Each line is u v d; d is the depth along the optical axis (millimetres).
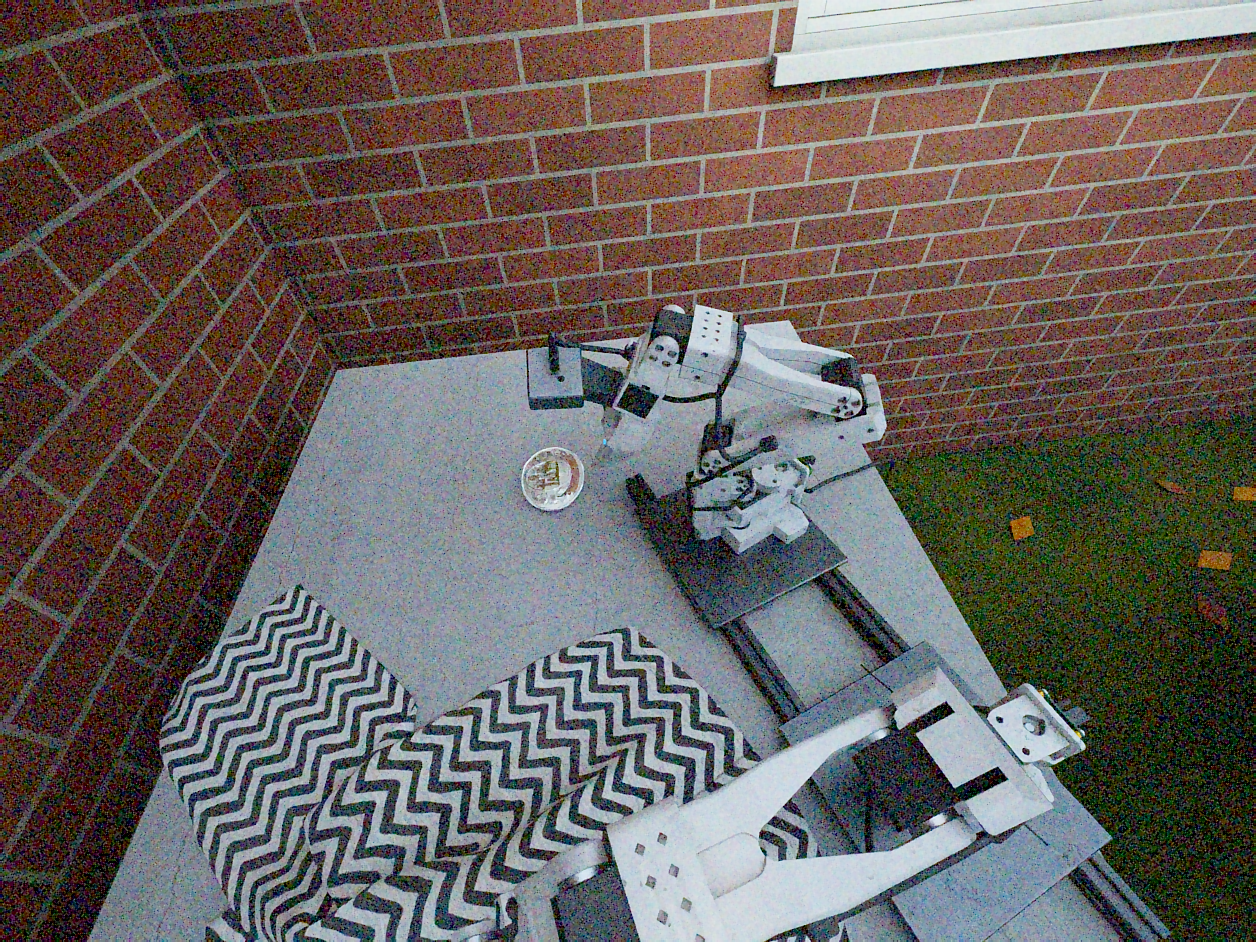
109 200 651
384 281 1060
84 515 572
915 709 205
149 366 680
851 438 388
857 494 601
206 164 836
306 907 353
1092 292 1252
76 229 603
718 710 451
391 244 1007
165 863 409
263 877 390
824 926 193
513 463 674
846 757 401
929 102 919
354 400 787
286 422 967
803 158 966
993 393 1473
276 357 961
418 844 397
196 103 819
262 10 748
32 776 492
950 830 193
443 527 612
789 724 420
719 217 1031
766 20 813
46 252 565
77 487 568
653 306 1163
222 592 758
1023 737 337
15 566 499
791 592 525
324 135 866
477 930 233
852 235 1086
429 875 353
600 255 1064
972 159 997
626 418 410
